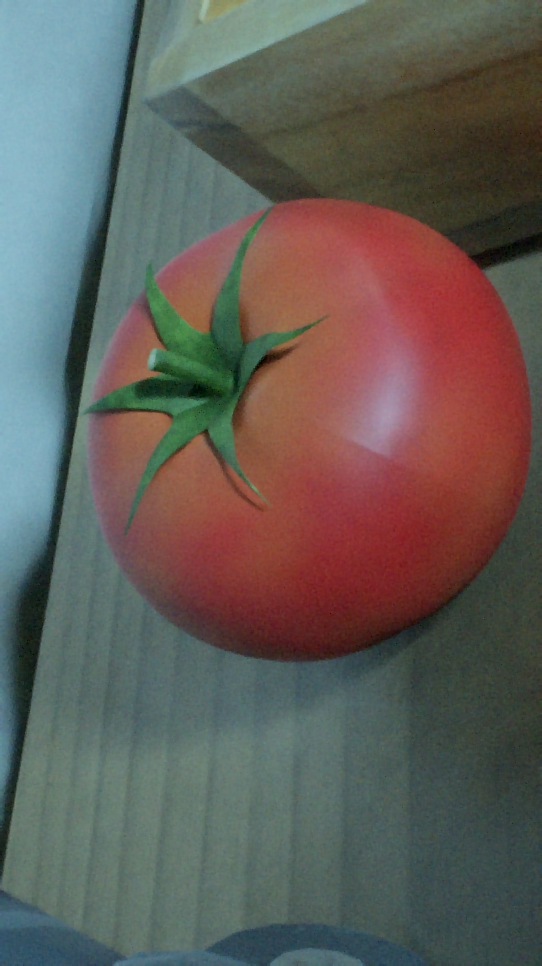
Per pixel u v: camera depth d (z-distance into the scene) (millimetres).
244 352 283
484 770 283
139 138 434
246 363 282
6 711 391
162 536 283
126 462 291
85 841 338
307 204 293
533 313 320
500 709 286
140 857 327
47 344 432
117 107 474
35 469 417
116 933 322
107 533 296
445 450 274
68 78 467
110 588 366
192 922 311
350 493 272
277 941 135
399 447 272
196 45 311
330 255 281
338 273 279
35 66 461
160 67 316
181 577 283
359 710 306
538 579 293
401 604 281
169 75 313
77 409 431
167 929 314
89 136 464
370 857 291
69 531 384
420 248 284
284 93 306
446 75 294
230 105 312
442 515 276
